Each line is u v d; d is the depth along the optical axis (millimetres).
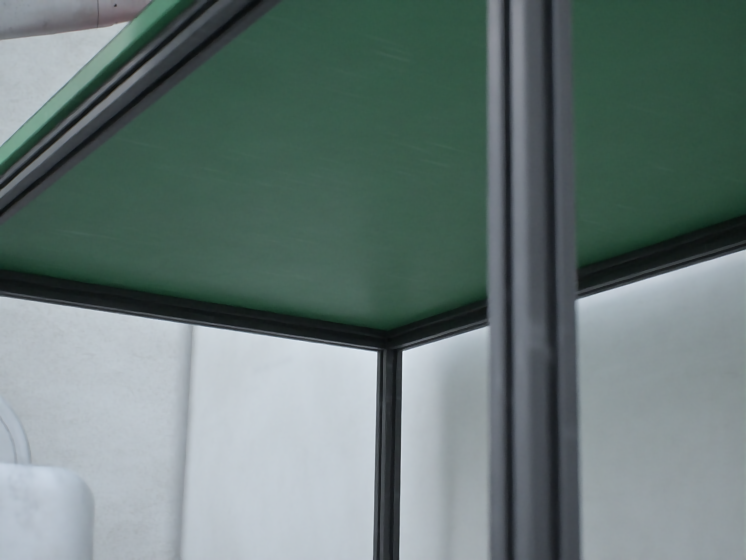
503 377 677
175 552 3257
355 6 1136
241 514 3007
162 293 2122
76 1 1567
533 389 658
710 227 1719
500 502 661
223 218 1729
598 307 2071
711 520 1803
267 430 2963
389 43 1206
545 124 712
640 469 1935
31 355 3164
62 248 1880
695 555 1817
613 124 1387
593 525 2002
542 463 651
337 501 2655
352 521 2594
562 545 649
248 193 1628
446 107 1350
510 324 687
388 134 1426
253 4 1072
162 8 1160
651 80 1276
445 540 2320
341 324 2305
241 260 1924
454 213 1691
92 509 981
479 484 2262
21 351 3153
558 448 663
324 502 2698
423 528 2383
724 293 1848
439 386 2411
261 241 1828
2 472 921
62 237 1826
